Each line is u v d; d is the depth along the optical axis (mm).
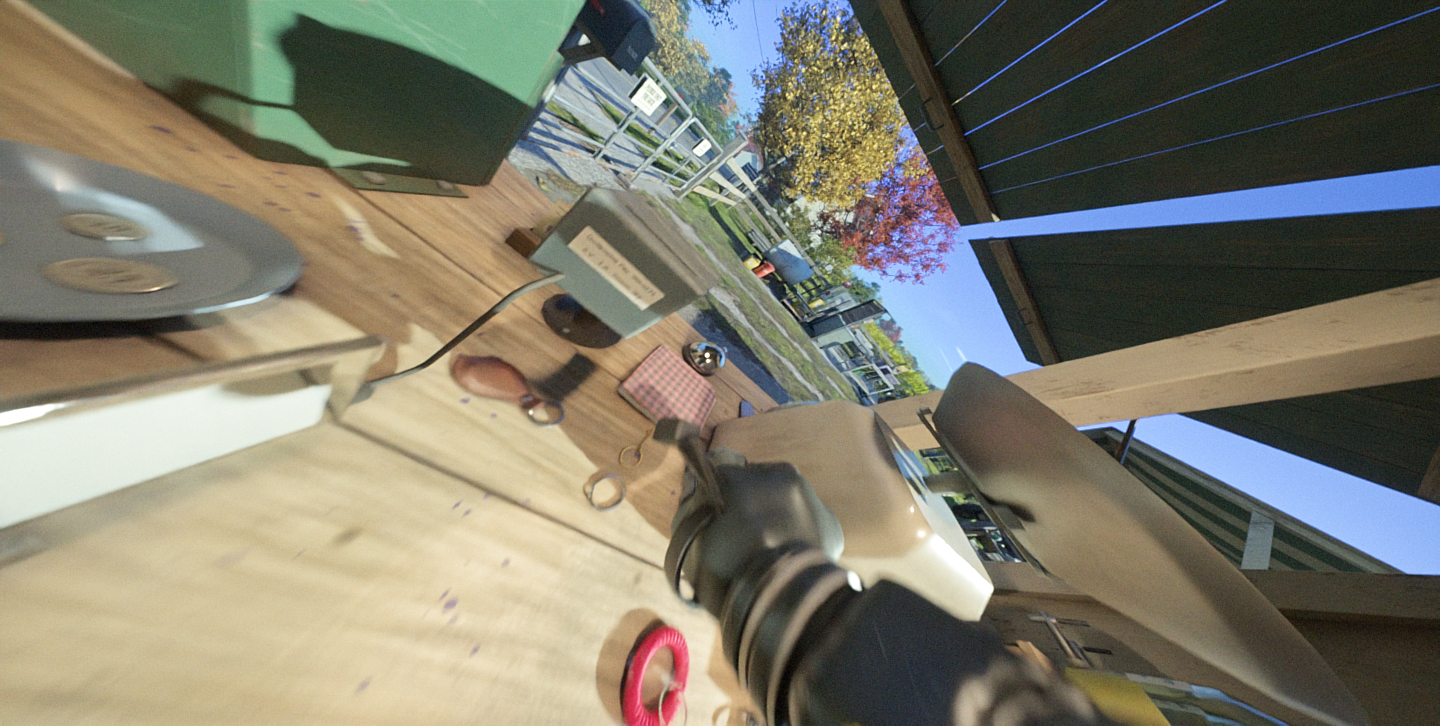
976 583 210
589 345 313
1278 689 116
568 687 160
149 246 139
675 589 122
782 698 79
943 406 250
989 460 189
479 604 153
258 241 162
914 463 298
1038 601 858
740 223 9824
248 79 160
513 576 169
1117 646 730
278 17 145
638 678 176
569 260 155
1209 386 340
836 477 227
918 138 1047
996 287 1303
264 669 106
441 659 135
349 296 188
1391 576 598
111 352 119
